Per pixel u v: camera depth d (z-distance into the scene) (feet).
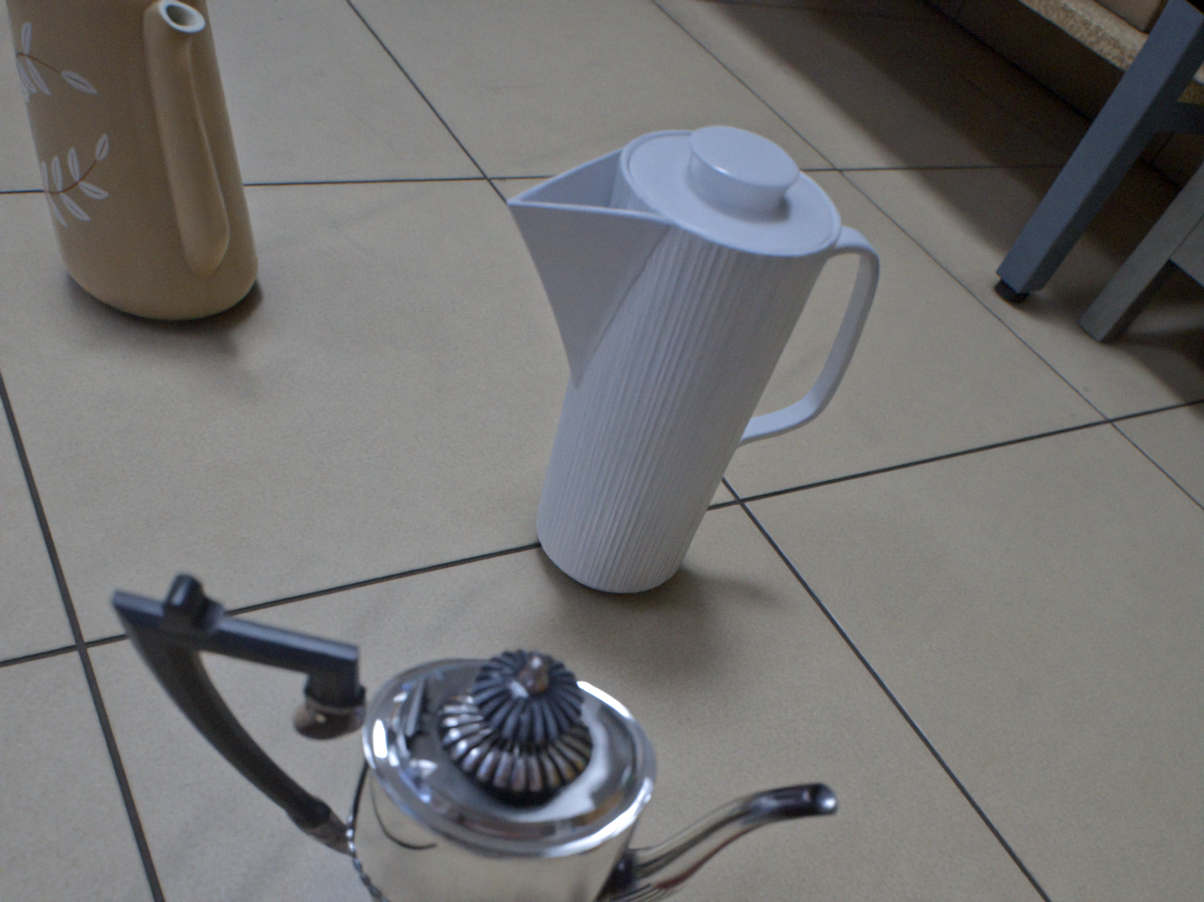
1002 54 4.030
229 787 1.295
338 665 0.717
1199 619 2.016
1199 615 2.025
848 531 1.917
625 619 1.639
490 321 2.058
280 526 1.584
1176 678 1.885
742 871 1.401
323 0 2.814
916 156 3.153
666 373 1.191
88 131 1.473
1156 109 2.179
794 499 1.937
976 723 1.686
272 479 1.642
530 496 1.764
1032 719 1.724
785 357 2.243
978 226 2.937
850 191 2.868
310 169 2.250
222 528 1.554
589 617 1.622
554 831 0.793
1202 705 1.855
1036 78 3.935
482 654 1.524
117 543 1.489
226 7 2.648
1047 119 3.696
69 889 1.169
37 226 1.898
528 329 2.072
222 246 1.640
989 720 1.698
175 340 1.794
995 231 2.945
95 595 1.424
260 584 1.505
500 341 2.024
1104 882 1.543
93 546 1.475
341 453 1.718
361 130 2.412
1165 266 2.445
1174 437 2.448
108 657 1.368
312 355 1.858
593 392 1.291
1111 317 2.601
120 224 1.601
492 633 1.554
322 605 1.509
